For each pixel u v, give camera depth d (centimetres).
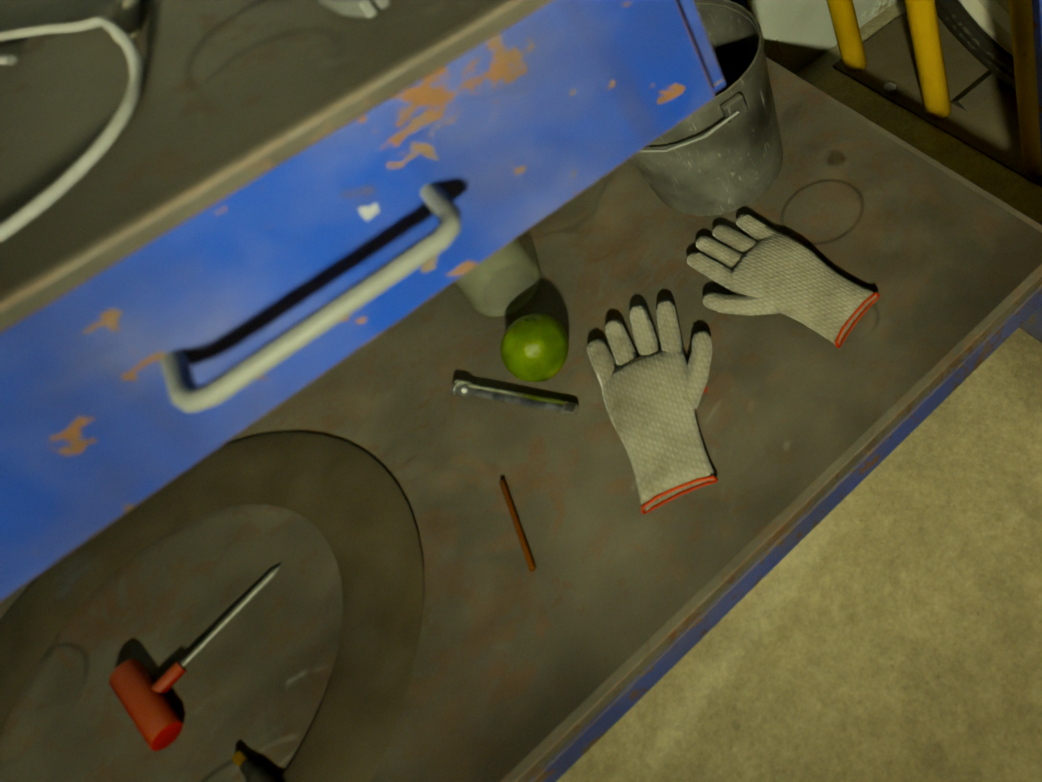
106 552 94.9
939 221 104.4
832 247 104.9
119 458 38.1
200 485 98.5
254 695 81.5
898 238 103.8
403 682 78.9
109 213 34.3
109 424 37.2
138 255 35.1
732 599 81.9
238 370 36.0
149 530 95.8
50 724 83.6
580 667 77.3
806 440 88.0
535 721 74.9
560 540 86.0
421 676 79.6
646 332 99.7
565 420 95.6
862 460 87.0
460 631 81.7
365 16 41.0
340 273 41.0
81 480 37.5
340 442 99.1
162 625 88.4
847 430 87.9
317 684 81.0
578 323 104.8
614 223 115.5
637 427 90.6
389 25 40.2
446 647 81.0
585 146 47.0
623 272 109.1
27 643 89.2
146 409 38.0
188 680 83.8
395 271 38.4
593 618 80.0
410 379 104.1
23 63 45.4
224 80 39.8
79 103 41.1
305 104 36.9
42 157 38.3
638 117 48.5
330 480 95.4
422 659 80.6
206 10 45.3
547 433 94.9
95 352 35.6
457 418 98.7
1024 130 121.0
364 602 84.8
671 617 78.7
